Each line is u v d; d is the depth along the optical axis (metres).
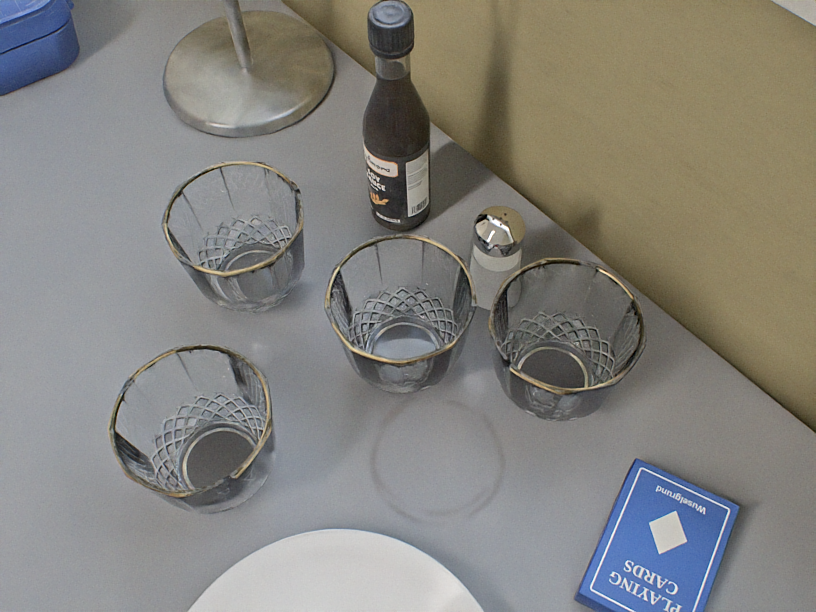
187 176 0.663
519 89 0.600
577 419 0.547
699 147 0.495
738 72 0.440
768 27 0.409
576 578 0.495
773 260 0.504
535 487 0.524
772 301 0.526
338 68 0.721
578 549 0.504
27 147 0.684
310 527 0.515
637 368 0.565
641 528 0.490
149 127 0.692
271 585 0.487
